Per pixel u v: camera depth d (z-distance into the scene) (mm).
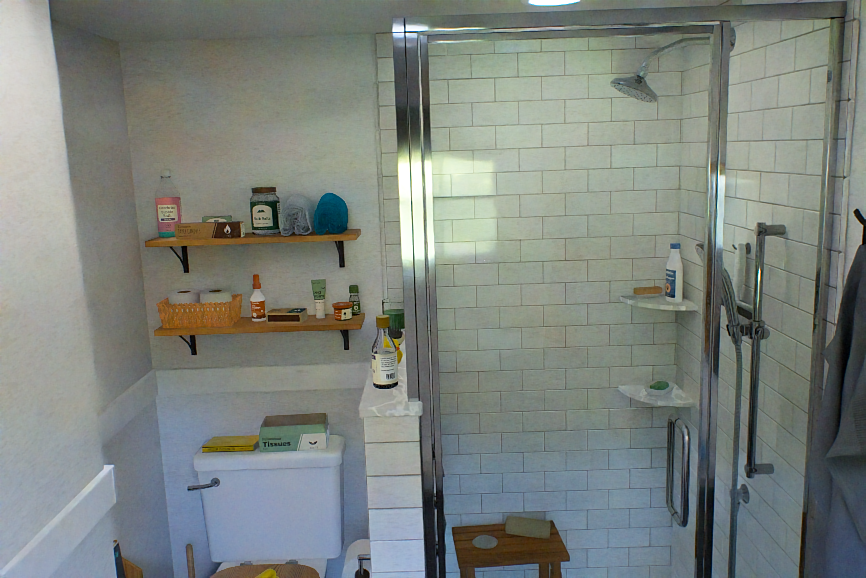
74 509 1600
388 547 1653
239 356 2609
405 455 1615
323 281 2508
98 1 1792
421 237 1552
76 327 1676
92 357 2162
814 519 1529
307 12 2025
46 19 1590
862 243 1354
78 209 2108
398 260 2543
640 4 2078
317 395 2634
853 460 1356
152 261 2549
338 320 2468
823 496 1440
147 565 2511
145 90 2450
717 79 1504
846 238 1521
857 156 1471
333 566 2750
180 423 2651
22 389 1450
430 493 1652
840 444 1309
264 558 2555
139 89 2449
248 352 2606
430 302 1583
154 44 2424
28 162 1500
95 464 1746
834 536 1416
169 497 2700
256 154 2487
